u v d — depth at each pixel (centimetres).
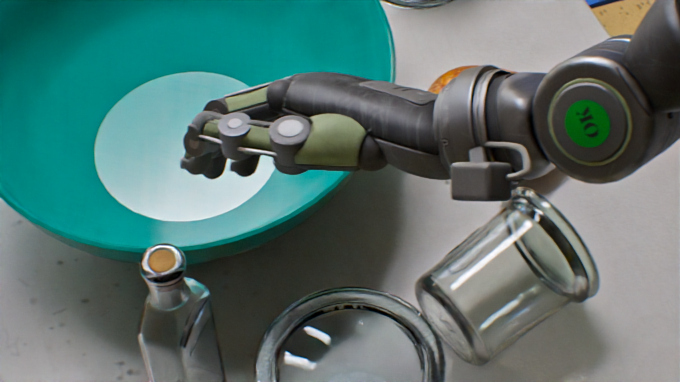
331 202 124.0
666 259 120.0
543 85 92.8
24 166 122.5
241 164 107.7
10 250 123.1
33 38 127.3
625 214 122.2
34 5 127.1
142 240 120.2
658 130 91.3
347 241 122.1
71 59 128.7
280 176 124.0
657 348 116.2
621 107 90.8
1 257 122.8
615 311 117.9
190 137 101.7
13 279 121.7
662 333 116.8
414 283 120.0
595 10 230.3
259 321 118.9
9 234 123.9
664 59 89.2
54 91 127.5
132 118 128.2
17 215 124.7
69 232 113.2
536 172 95.1
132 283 121.1
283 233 115.3
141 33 130.4
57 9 128.4
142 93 129.4
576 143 92.3
